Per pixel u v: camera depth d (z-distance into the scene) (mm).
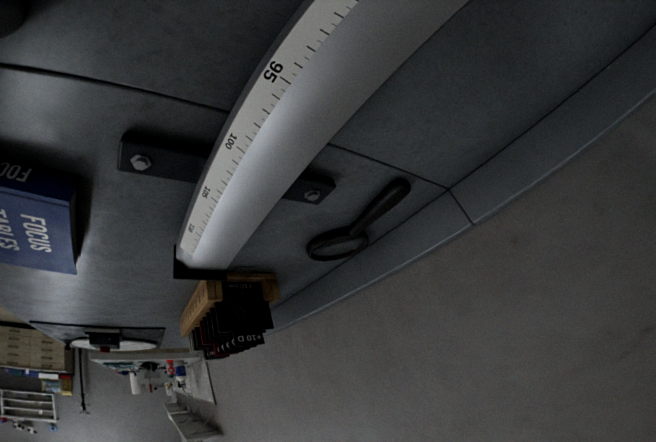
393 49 102
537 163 234
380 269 377
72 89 95
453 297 312
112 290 320
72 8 59
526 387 213
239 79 134
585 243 207
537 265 243
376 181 263
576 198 220
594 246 200
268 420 622
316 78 108
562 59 162
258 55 124
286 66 103
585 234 209
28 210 119
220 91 137
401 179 262
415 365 329
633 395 127
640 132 167
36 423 1584
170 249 269
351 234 325
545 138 228
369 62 106
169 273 319
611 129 179
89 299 328
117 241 227
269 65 105
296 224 295
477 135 235
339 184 252
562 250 225
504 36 139
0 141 90
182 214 225
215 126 158
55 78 84
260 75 109
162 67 110
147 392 3225
